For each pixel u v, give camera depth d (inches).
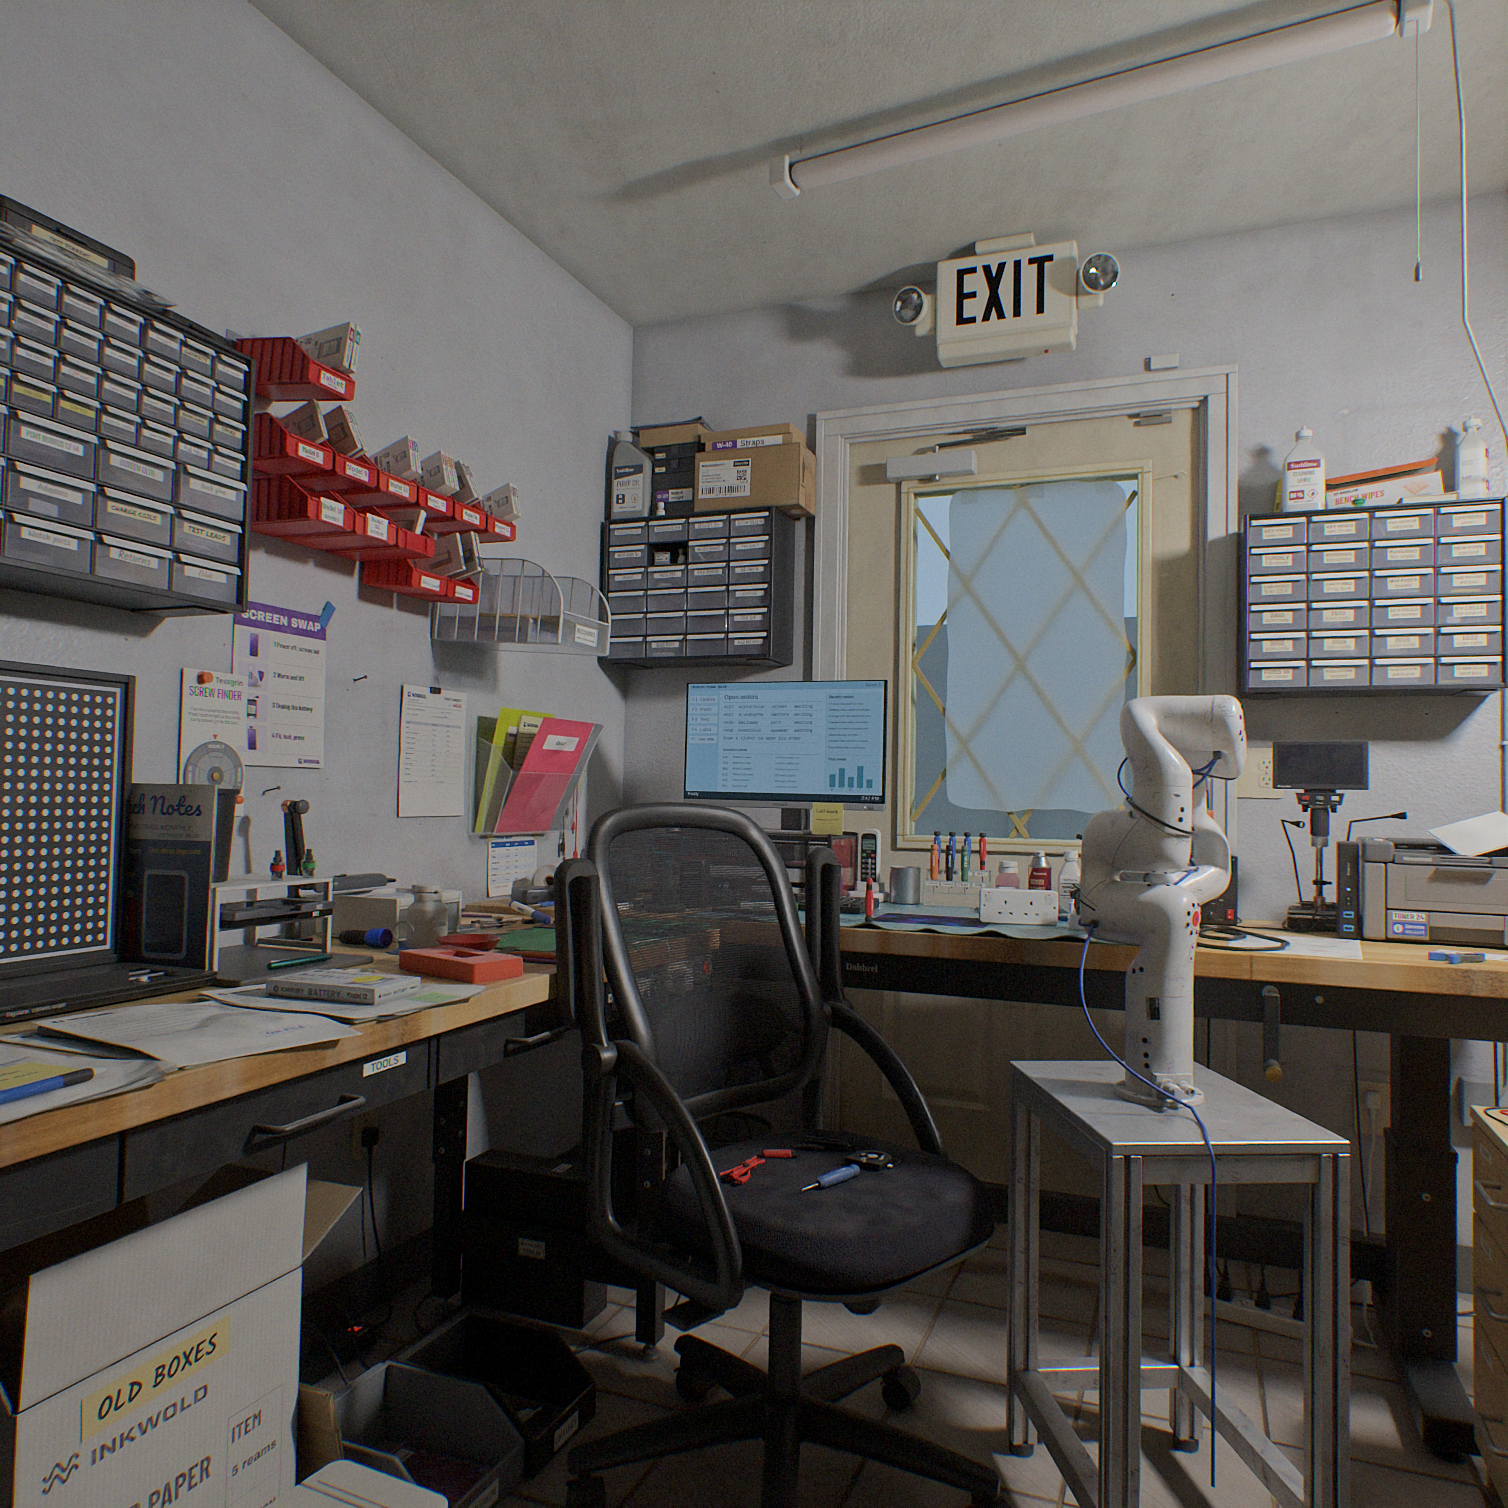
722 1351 73.40
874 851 105.09
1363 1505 65.69
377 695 88.44
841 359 118.84
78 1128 37.11
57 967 57.18
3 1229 36.11
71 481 57.18
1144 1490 66.75
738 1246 57.08
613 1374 78.95
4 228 54.61
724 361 123.95
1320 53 73.40
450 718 96.81
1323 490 96.75
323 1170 83.13
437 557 87.89
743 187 98.30
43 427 57.74
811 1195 61.21
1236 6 74.87
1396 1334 78.23
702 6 75.78
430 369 94.42
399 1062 54.11
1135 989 63.58
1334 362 101.19
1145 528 107.34
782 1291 56.02
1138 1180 55.30
